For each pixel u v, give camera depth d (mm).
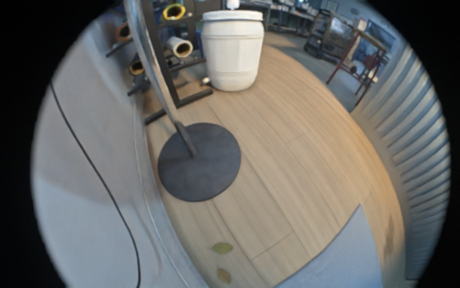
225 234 372
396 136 347
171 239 316
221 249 351
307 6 984
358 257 316
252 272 326
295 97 638
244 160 469
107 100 212
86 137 121
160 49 261
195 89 630
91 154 135
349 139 551
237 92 621
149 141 488
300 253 350
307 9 1098
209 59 443
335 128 570
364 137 578
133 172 298
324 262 328
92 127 143
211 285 300
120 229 152
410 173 284
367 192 437
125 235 157
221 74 504
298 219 395
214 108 566
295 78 742
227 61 433
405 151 301
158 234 269
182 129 298
